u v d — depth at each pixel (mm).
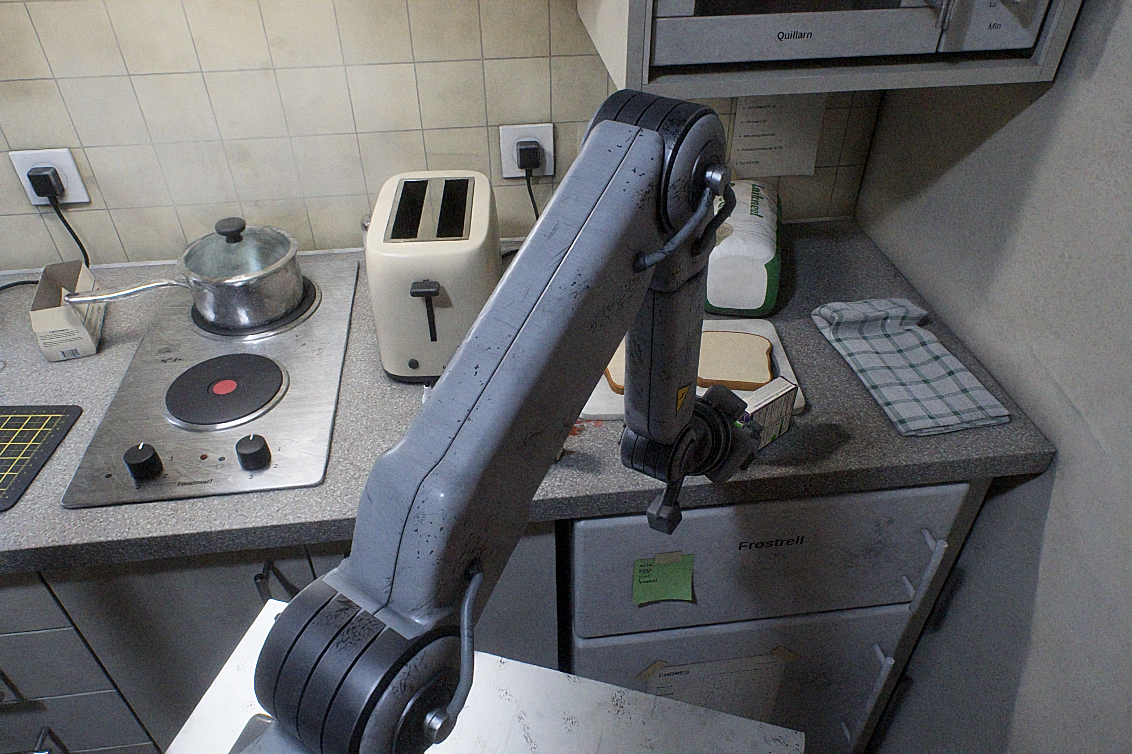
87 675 1031
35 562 846
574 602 1029
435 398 365
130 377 1049
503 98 1196
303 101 1163
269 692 348
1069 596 939
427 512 340
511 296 376
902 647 1278
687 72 861
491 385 359
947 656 1216
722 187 408
